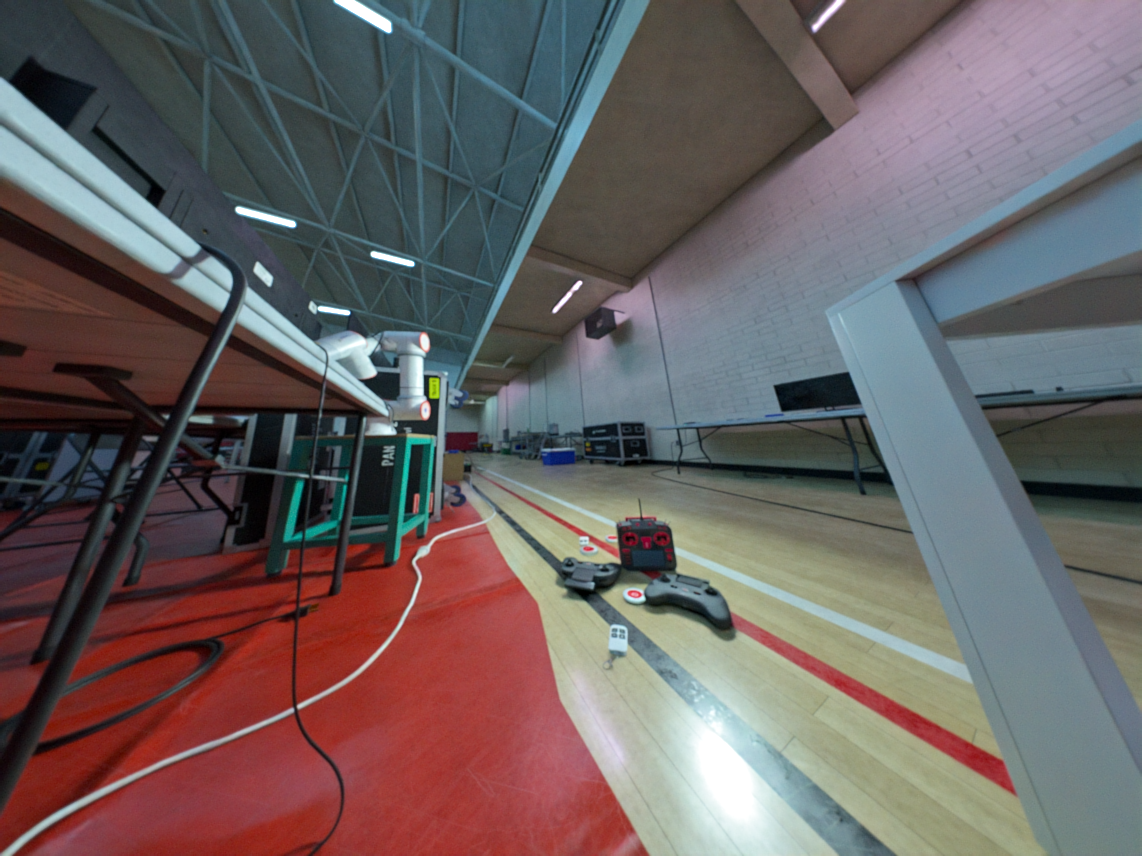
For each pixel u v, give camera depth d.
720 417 3.254
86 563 0.571
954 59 1.901
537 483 2.604
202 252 0.185
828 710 0.379
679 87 2.295
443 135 6.584
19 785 0.323
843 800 0.286
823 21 1.774
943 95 1.933
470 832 0.271
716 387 3.329
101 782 0.323
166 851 0.265
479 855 0.256
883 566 0.778
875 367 0.350
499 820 0.279
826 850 0.252
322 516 1.578
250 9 4.841
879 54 2.135
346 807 0.293
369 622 0.604
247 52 4.548
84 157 0.123
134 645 0.556
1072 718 0.222
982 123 1.781
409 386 1.141
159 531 1.389
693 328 3.695
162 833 0.278
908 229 2.033
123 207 0.140
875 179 2.212
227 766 0.335
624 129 2.591
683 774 0.313
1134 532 0.959
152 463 0.148
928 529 0.310
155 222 0.155
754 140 2.726
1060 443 1.486
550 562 0.877
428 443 1.245
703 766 0.320
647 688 0.422
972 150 1.807
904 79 2.108
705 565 0.820
